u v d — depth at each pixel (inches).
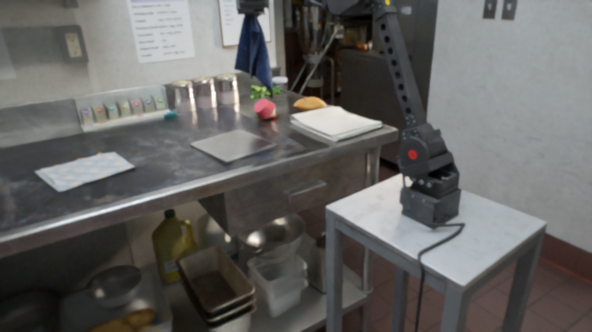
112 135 51.96
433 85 94.59
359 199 39.87
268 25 67.99
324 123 51.86
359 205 38.79
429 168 33.58
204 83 60.50
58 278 63.26
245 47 55.51
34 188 38.51
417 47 95.79
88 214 33.72
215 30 63.87
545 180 77.93
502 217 36.05
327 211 38.82
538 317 68.31
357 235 36.25
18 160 45.14
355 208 38.30
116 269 64.27
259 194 43.52
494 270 31.05
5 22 49.69
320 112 54.97
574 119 71.02
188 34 61.79
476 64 84.12
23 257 59.52
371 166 53.00
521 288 37.48
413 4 99.59
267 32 68.30
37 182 39.71
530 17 73.02
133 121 56.97
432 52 92.56
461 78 87.89
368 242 35.29
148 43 59.14
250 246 64.85
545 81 73.52
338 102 195.98
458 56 87.20
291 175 45.05
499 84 80.98
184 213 71.44
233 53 66.71
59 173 41.08
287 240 72.39
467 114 88.82
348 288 62.38
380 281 77.67
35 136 52.63
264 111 54.50
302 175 45.92
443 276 29.45
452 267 30.00
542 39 72.23
